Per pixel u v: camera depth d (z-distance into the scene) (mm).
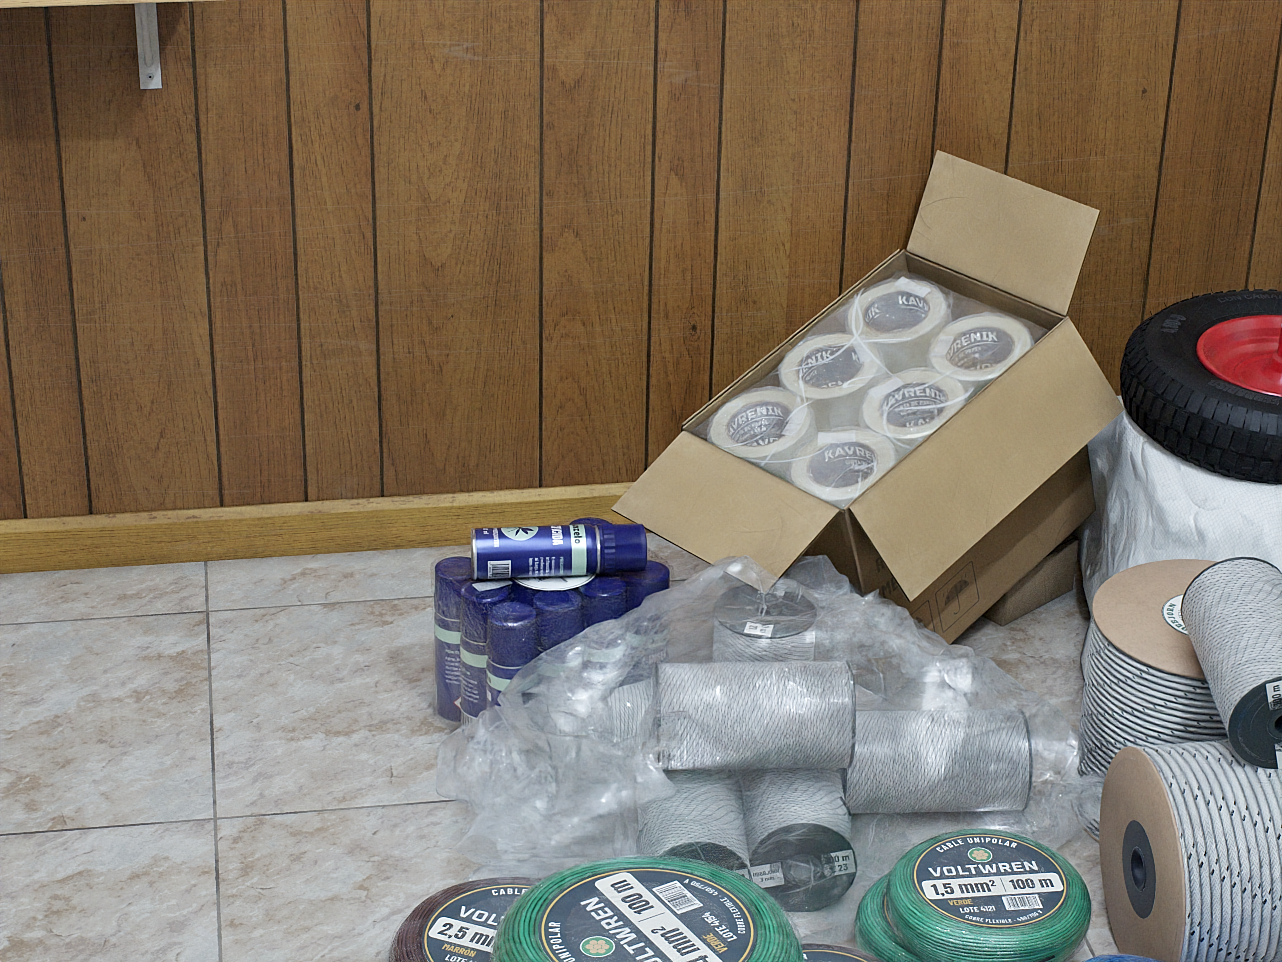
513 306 3195
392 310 3171
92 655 3079
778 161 3161
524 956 2385
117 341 3131
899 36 3110
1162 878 2490
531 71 3055
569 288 3195
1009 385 2943
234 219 3082
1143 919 2551
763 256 3218
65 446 3185
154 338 3137
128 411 3176
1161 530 2926
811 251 3225
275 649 3099
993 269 3068
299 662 3075
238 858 2737
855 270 3248
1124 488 3031
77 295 3094
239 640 3115
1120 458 3054
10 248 3053
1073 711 3018
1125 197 3261
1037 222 3026
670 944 2402
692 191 3161
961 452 2905
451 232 3135
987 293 3082
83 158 3016
